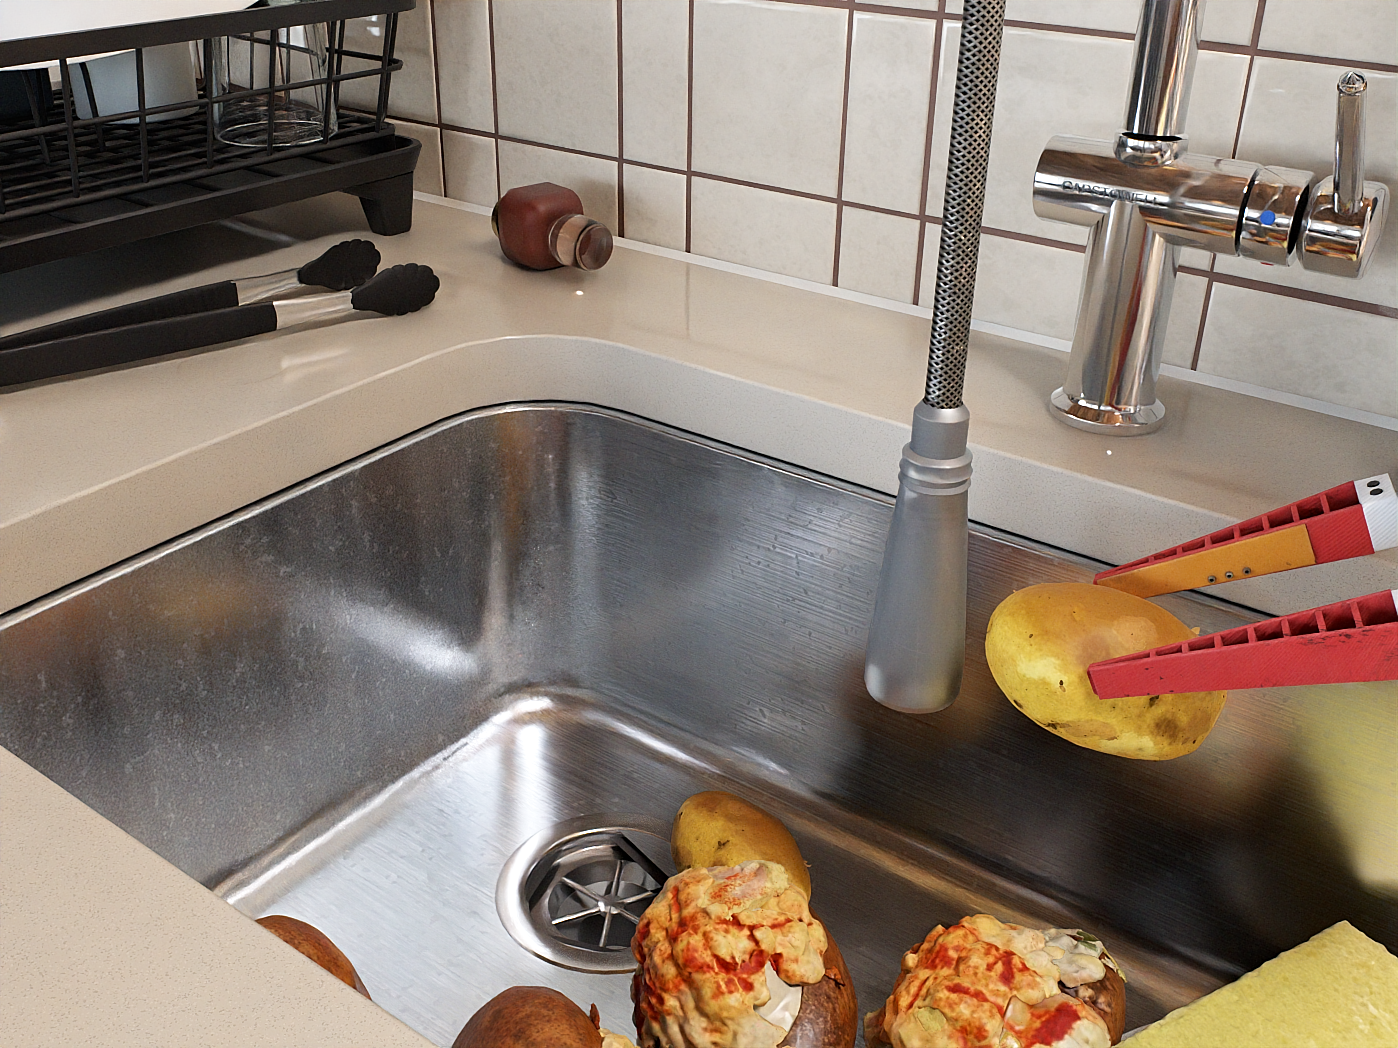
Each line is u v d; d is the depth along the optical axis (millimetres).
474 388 766
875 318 798
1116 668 469
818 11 773
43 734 596
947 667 542
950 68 739
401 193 924
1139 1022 649
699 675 802
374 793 776
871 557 697
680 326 781
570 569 825
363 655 748
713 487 744
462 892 721
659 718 833
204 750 674
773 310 808
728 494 739
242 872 712
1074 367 662
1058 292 751
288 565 686
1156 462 630
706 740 815
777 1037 561
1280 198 576
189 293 751
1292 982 559
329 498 697
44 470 604
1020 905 708
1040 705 492
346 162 867
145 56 895
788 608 743
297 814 738
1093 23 685
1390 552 557
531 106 925
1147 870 665
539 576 827
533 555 820
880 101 771
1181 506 594
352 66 1013
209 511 645
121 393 683
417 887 724
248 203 820
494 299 818
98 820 399
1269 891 629
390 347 744
